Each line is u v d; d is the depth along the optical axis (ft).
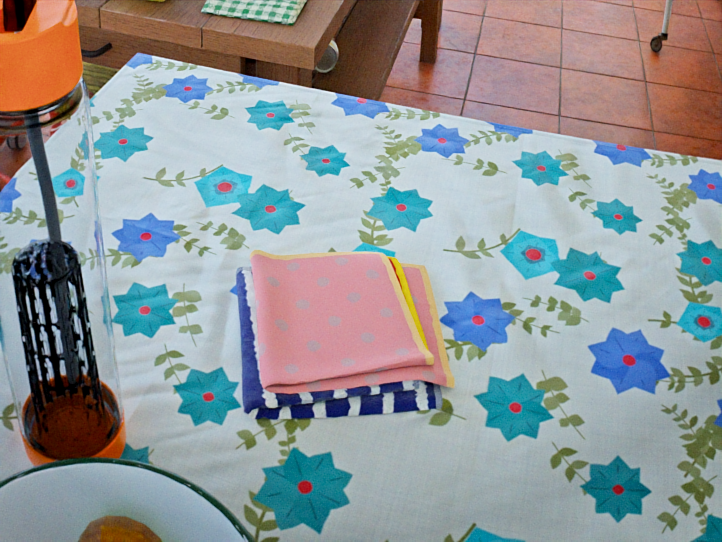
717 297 2.069
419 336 1.931
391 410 1.769
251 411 1.742
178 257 2.214
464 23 10.762
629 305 2.070
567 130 8.514
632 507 1.502
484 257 2.258
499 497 1.563
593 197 2.505
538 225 2.384
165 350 1.910
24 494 1.265
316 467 1.636
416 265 2.207
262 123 2.841
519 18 10.960
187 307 2.046
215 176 2.557
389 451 1.678
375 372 1.824
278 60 3.938
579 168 2.647
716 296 2.073
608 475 1.588
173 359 1.886
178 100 2.949
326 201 2.470
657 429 1.687
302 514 1.529
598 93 9.220
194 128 2.793
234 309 2.051
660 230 2.349
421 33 9.684
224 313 2.036
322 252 2.264
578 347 1.944
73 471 1.312
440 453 1.672
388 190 2.529
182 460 1.629
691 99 9.115
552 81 9.450
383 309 2.004
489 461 1.649
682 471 1.566
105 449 1.554
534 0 11.510
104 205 2.392
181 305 2.051
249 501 1.550
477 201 2.488
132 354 1.888
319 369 1.819
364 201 2.476
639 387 1.810
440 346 1.936
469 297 2.115
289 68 4.256
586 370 1.874
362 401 1.777
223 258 2.222
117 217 2.348
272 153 2.684
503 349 1.948
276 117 2.879
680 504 1.484
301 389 1.777
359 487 1.593
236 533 1.232
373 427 1.737
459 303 2.095
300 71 4.267
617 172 2.625
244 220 2.373
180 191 2.479
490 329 2.010
